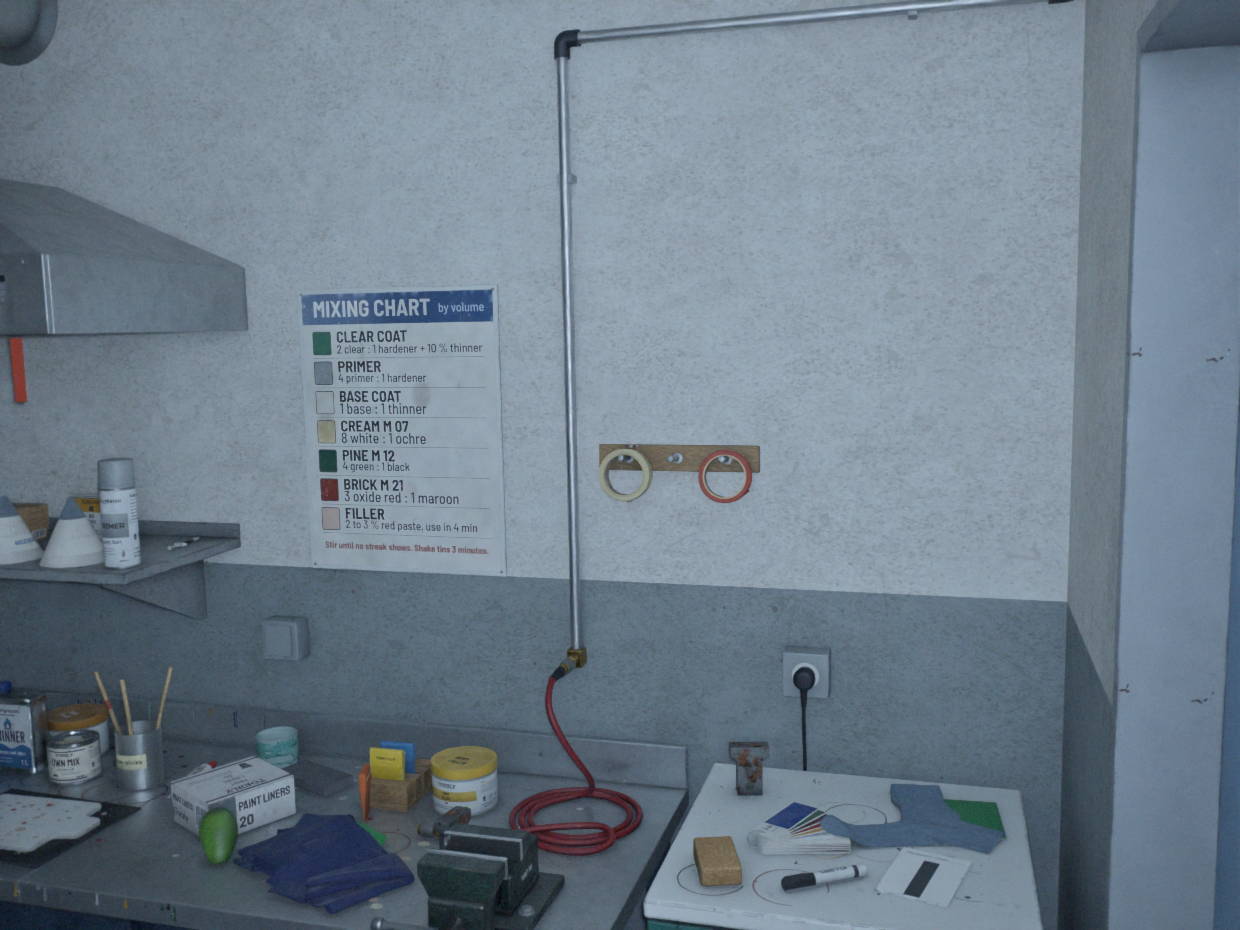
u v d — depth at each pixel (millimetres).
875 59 1970
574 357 2161
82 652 2603
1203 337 1287
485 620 2311
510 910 1708
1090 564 1690
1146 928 1386
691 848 1785
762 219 2058
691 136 2074
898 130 1975
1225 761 1491
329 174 2282
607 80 2104
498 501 2261
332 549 2379
